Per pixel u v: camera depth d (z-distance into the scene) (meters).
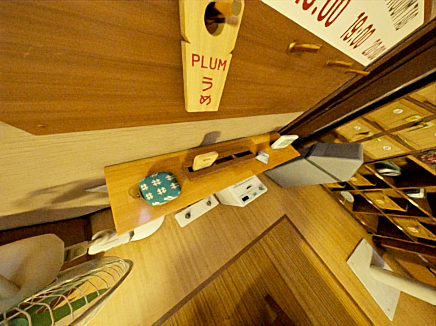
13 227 0.425
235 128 0.365
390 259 1.228
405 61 0.691
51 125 0.128
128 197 0.251
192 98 0.145
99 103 0.126
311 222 1.219
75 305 0.190
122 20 0.080
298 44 0.144
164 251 0.774
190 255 0.799
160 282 0.691
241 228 0.992
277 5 0.106
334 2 0.122
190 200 0.283
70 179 0.270
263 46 0.137
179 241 0.826
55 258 0.234
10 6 0.062
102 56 0.093
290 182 1.231
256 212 1.113
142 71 0.113
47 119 0.120
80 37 0.080
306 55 0.177
